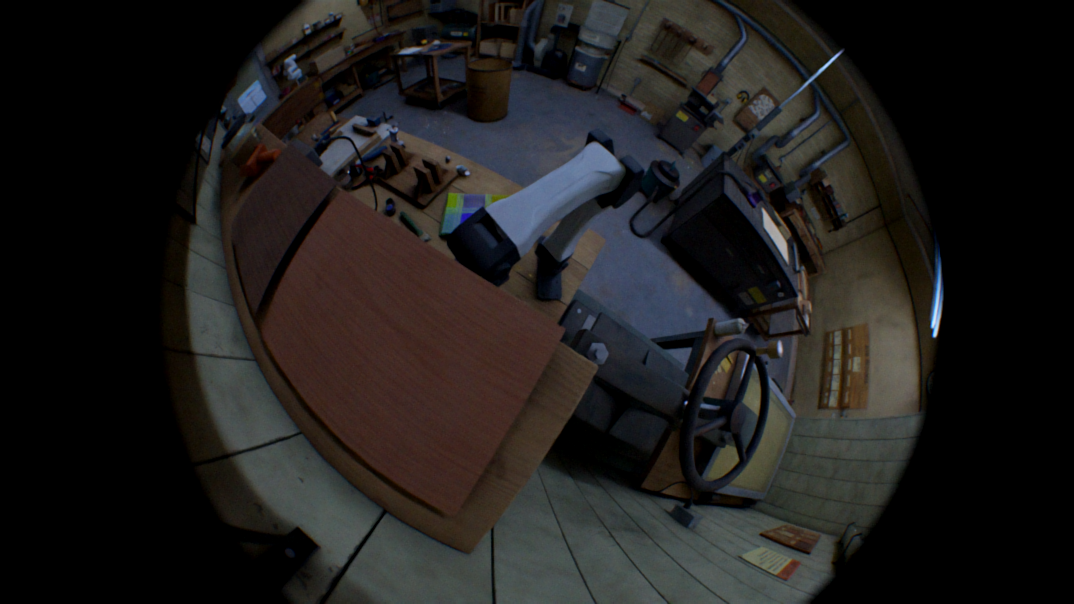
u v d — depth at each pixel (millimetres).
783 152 1546
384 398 148
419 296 171
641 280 1806
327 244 157
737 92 1359
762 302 1584
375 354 153
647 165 2184
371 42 951
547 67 2131
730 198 1118
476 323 177
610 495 545
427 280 175
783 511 496
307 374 129
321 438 132
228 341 76
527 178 1791
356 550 64
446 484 143
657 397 402
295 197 150
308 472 94
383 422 143
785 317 2383
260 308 131
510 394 171
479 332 176
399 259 173
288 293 136
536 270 675
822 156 963
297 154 156
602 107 2337
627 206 1950
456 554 133
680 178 2287
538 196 243
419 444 146
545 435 188
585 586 137
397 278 169
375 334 156
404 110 1729
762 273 1353
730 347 283
